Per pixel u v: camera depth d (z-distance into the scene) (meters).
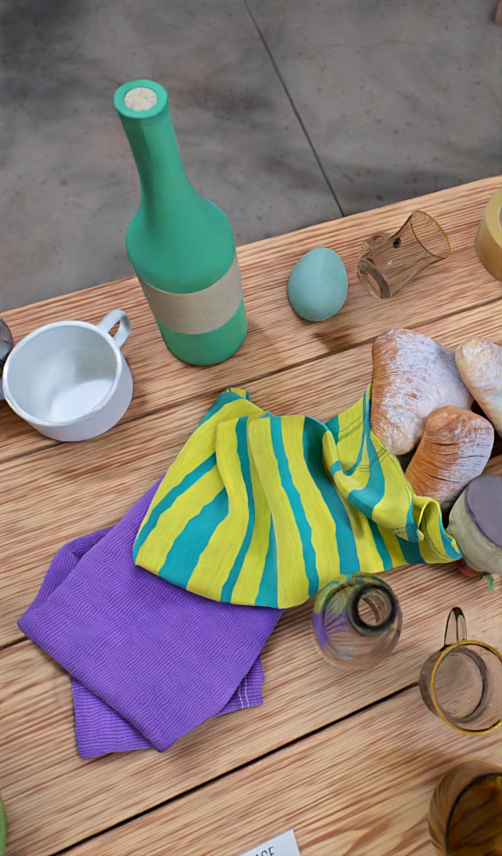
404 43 2.035
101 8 1.967
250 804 0.494
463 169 1.852
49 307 0.644
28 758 0.492
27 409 0.572
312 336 0.660
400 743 0.521
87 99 1.820
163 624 0.524
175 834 0.482
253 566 0.549
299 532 0.525
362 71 1.968
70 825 0.478
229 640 0.524
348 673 0.538
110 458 0.589
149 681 0.492
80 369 0.614
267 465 0.535
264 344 0.651
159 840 0.480
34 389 0.594
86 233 1.645
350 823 0.496
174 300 0.516
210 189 1.738
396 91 1.949
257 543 0.554
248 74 1.918
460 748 0.524
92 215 1.668
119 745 0.491
